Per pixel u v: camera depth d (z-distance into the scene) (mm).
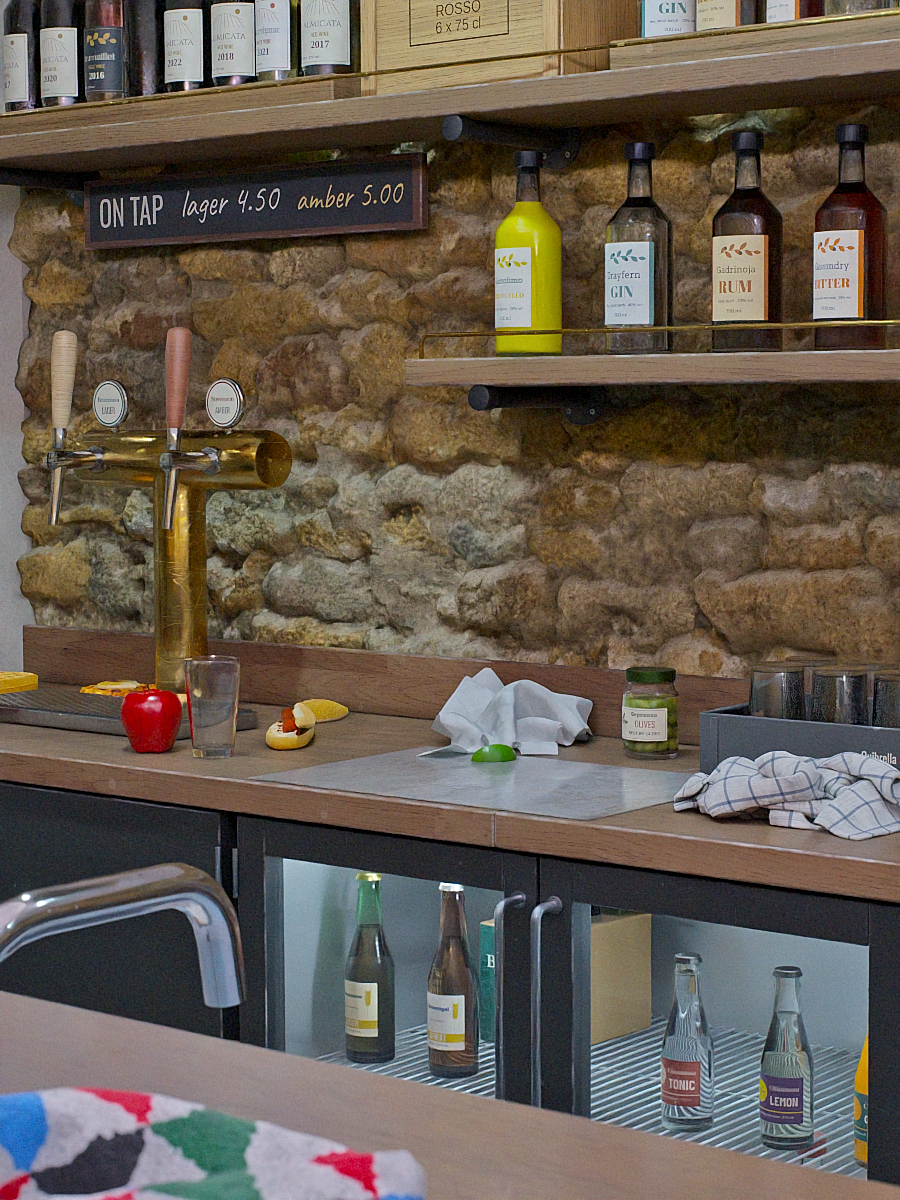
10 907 1044
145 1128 663
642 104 3007
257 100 3393
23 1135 642
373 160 3460
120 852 3064
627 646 3325
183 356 3357
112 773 3054
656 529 3287
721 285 2950
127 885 1092
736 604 3172
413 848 2770
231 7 3447
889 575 3061
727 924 2513
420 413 3487
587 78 2970
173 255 3806
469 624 3480
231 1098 796
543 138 3237
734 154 3143
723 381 2878
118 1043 865
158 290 3833
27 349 4011
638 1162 726
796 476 3146
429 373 3153
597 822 2608
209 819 2963
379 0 3209
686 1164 724
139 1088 808
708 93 2903
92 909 1074
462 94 3090
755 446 3145
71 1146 649
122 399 3569
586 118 3152
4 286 4044
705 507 3226
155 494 3527
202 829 2971
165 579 3524
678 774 2930
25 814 3171
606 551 3336
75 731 3358
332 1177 610
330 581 3630
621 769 2973
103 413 3596
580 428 3308
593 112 3087
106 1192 651
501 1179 711
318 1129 761
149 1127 664
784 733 2860
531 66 3058
